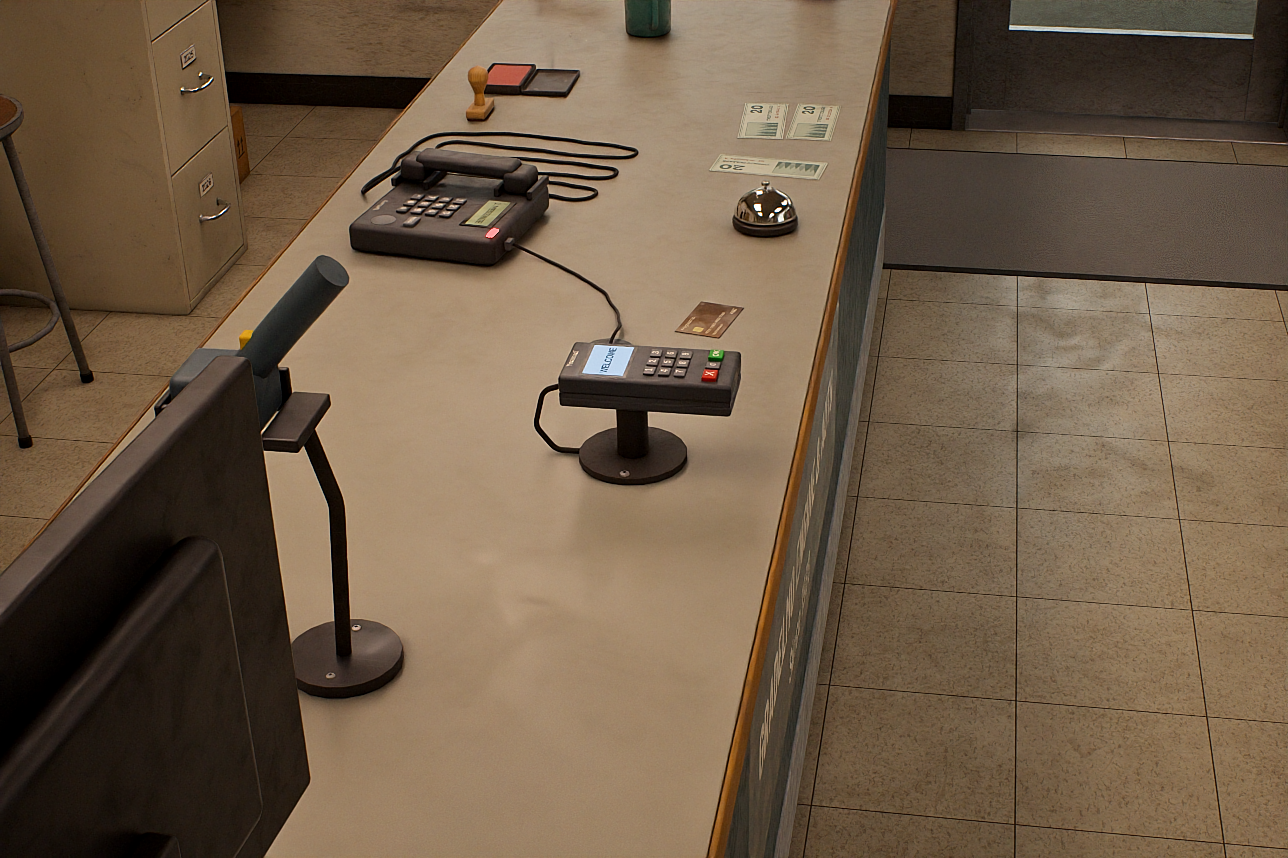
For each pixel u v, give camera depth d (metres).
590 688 1.527
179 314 4.359
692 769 1.432
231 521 1.066
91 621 0.919
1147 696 2.988
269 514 1.117
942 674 3.055
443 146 2.671
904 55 5.276
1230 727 2.912
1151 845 2.677
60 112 4.153
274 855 1.355
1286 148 5.178
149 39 4.044
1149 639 3.126
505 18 3.237
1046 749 2.877
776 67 2.960
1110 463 3.650
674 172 2.558
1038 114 5.447
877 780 2.822
